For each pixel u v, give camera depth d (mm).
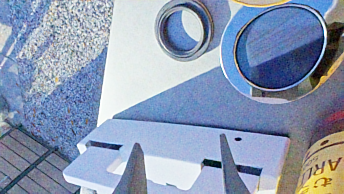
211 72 235
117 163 293
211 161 293
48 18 1332
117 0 237
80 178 280
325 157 159
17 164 2062
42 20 1384
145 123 318
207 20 200
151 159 269
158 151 266
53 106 1876
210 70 235
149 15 230
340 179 137
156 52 254
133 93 309
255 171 275
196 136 268
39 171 2056
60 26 1331
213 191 214
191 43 227
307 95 199
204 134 267
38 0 1282
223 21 199
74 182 292
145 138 291
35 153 2157
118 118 353
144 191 163
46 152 2177
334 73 179
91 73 1444
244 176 217
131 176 144
